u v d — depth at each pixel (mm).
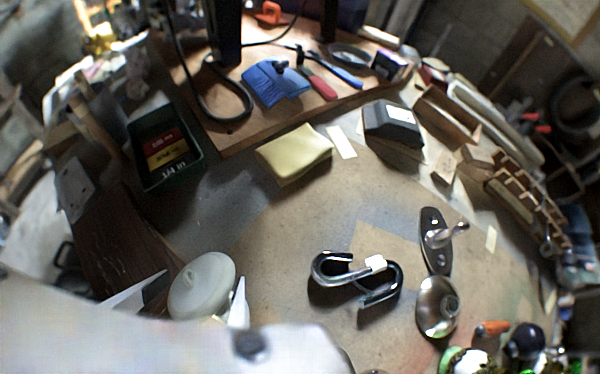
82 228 134
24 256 604
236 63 334
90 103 152
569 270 320
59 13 493
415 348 165
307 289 186
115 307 52
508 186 266
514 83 929
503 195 283
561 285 335
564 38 434
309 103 295
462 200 276
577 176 705
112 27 448
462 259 224
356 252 212
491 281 213
